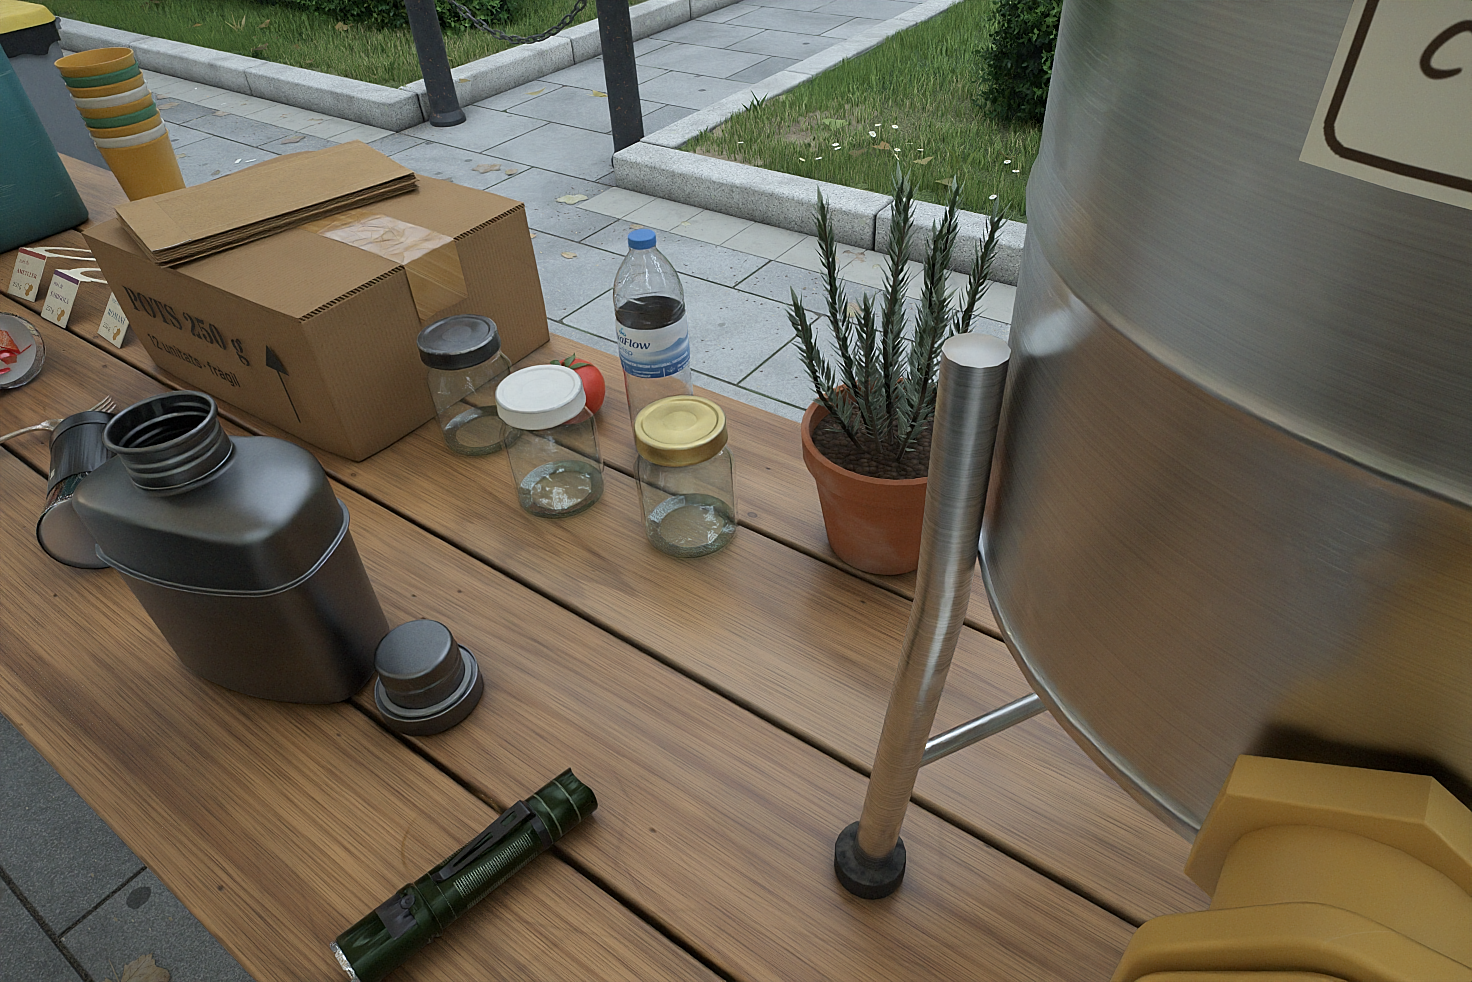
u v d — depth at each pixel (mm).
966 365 250
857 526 563
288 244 713
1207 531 188
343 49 4370
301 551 467
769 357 2312
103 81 967
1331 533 166
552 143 3592
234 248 714
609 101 3213
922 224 2591
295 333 642
